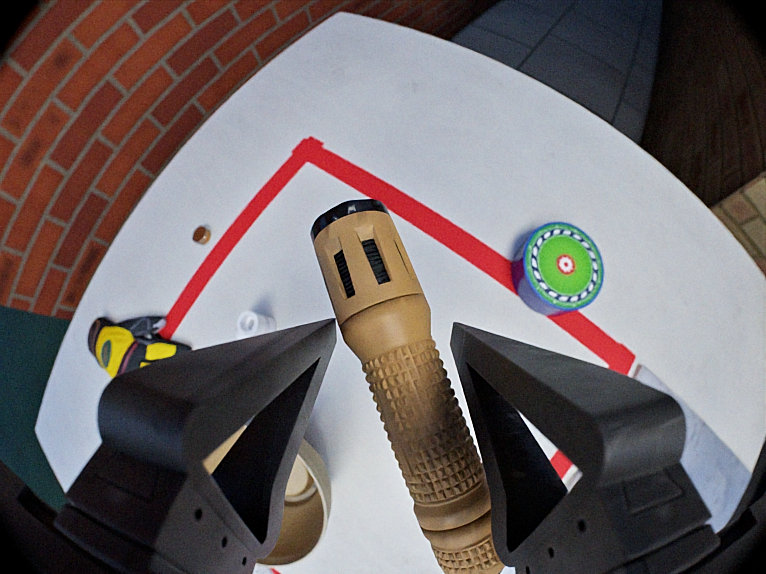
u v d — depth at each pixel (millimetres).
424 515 79
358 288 94
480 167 406
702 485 254
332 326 104
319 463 273
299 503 321
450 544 73
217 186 445
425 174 411
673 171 718
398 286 95
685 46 826
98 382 394
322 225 104
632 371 325
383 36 494
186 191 452
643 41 1390
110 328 379
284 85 484
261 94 486
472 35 1443
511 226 383
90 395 391
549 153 403
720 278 330
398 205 404
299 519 297
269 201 426
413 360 91
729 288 324
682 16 920
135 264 433
